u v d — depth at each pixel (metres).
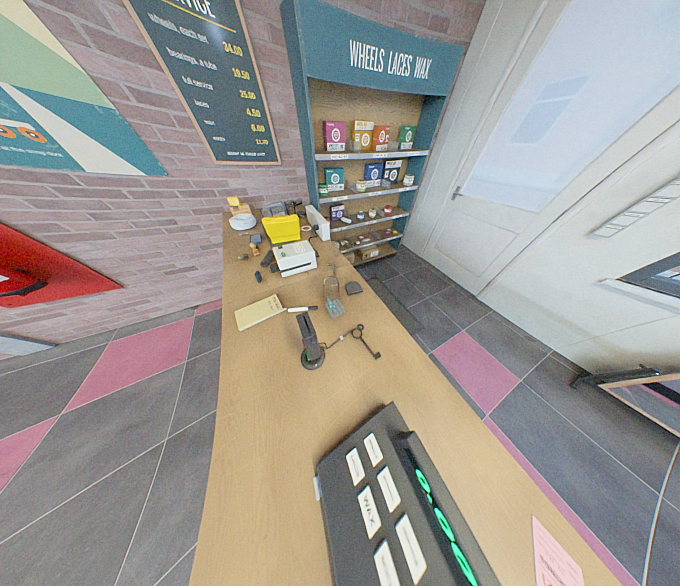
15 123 0.956
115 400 1.286
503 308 1.917
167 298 1.669
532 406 1.356
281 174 1.453
